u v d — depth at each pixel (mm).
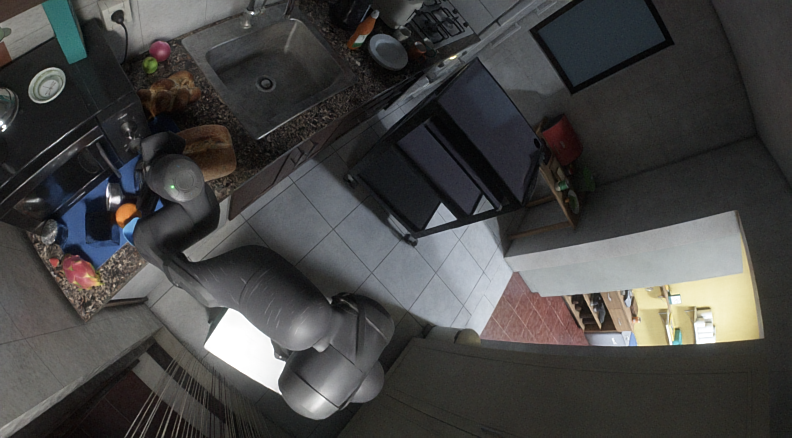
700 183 1596
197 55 827
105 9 435
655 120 1907
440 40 1563
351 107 1146
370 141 2283
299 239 1818
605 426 732
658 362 763
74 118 407
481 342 2108
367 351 419
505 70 2482
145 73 717
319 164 2004
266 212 1736
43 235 427
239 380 1417
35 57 342
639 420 661
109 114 460
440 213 2516
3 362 194
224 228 1574
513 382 1167
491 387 1224
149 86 722
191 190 440
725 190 1363
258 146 908
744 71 1129
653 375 742
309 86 1251
